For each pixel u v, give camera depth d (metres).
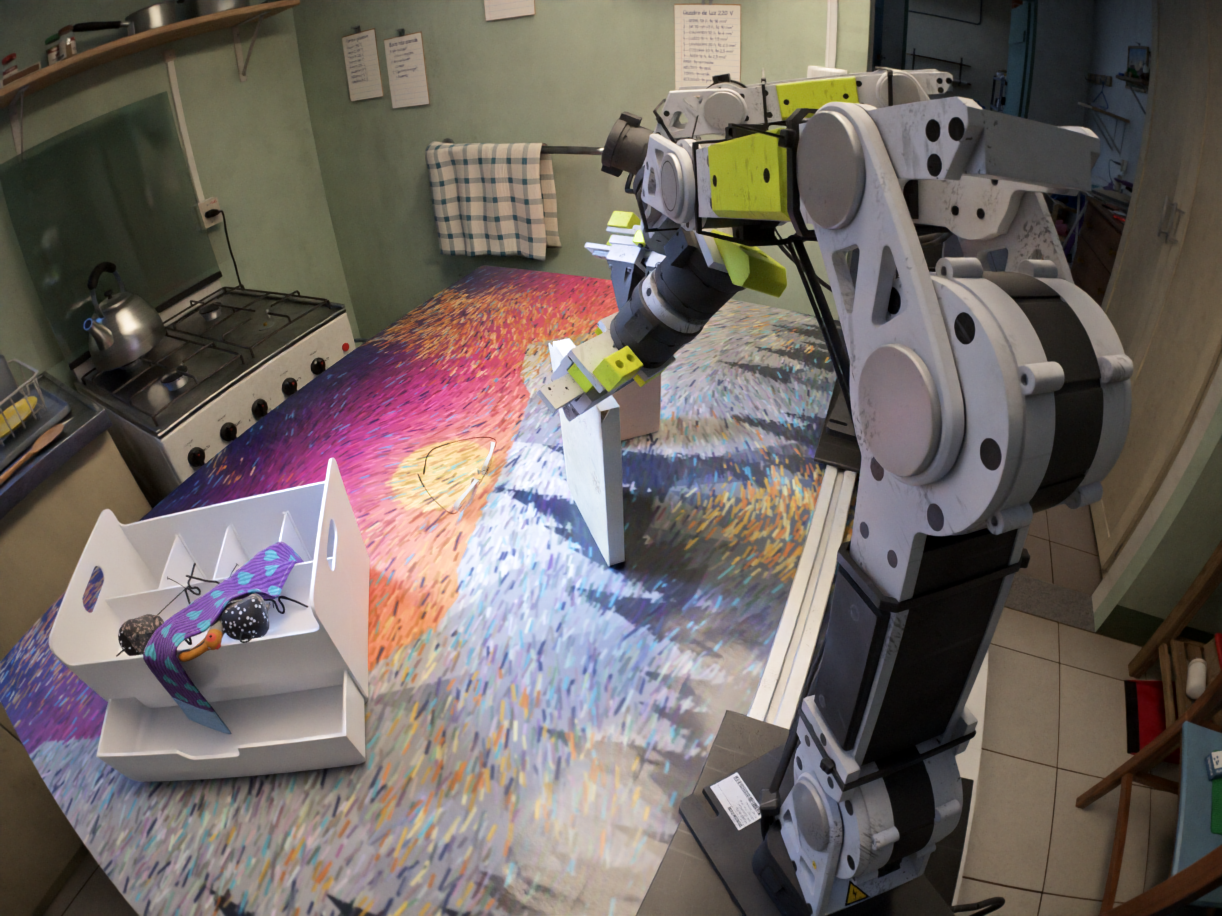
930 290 0.152
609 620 0.620
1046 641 1.364
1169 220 1.185
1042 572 1.549
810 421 0.869
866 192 0.163
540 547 0.703
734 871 0.369
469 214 1.433
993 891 0.902
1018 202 0.170
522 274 1.358
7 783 0.718
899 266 0.157
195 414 0.969
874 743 0.243
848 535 0.691
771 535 0.699
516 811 0.464
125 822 0.416
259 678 0.481
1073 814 0.983
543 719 0.534
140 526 0.565
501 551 0.701
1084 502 0.154
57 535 0.845
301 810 0.455
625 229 0.649
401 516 0.753
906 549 0.191
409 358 1.075
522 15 1.113
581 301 1.220
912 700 0.234
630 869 0.422
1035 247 0.170
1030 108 3.296
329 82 1.443
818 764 0.267
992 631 0.224
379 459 0.846
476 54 1.228
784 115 0.535
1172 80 1.010
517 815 0.462
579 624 0.617
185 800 0.447
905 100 0.482
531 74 1.212
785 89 0.517
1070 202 3.095
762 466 0.796
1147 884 0.775
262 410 1.092
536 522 0.735
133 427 0.969
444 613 0.633
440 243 1.555
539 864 0.427
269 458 0.864
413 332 1.159
